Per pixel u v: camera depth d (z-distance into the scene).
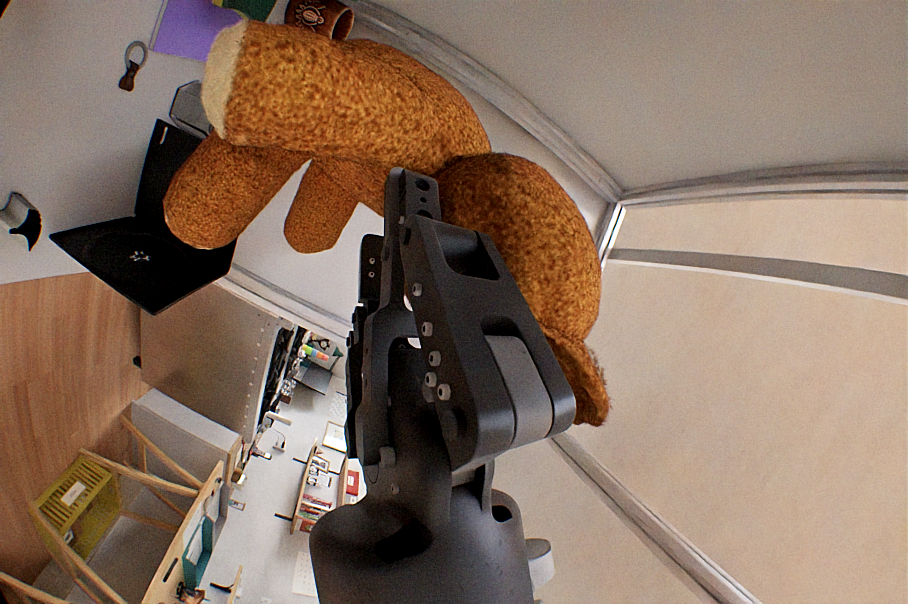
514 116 0.563
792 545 0.390
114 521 0.581
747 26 0.157
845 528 0.264
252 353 1.027
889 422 0.260
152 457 0.979
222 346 0.981
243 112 0.066
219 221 0.149
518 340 0.055
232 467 1.225
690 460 0.885
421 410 0.066
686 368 1.085
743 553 0.518
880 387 0.320
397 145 0.112
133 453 0.924
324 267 0.510
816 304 0.614
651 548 0.274
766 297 0.827
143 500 0.818
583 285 0.112
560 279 0.105
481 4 0.340
